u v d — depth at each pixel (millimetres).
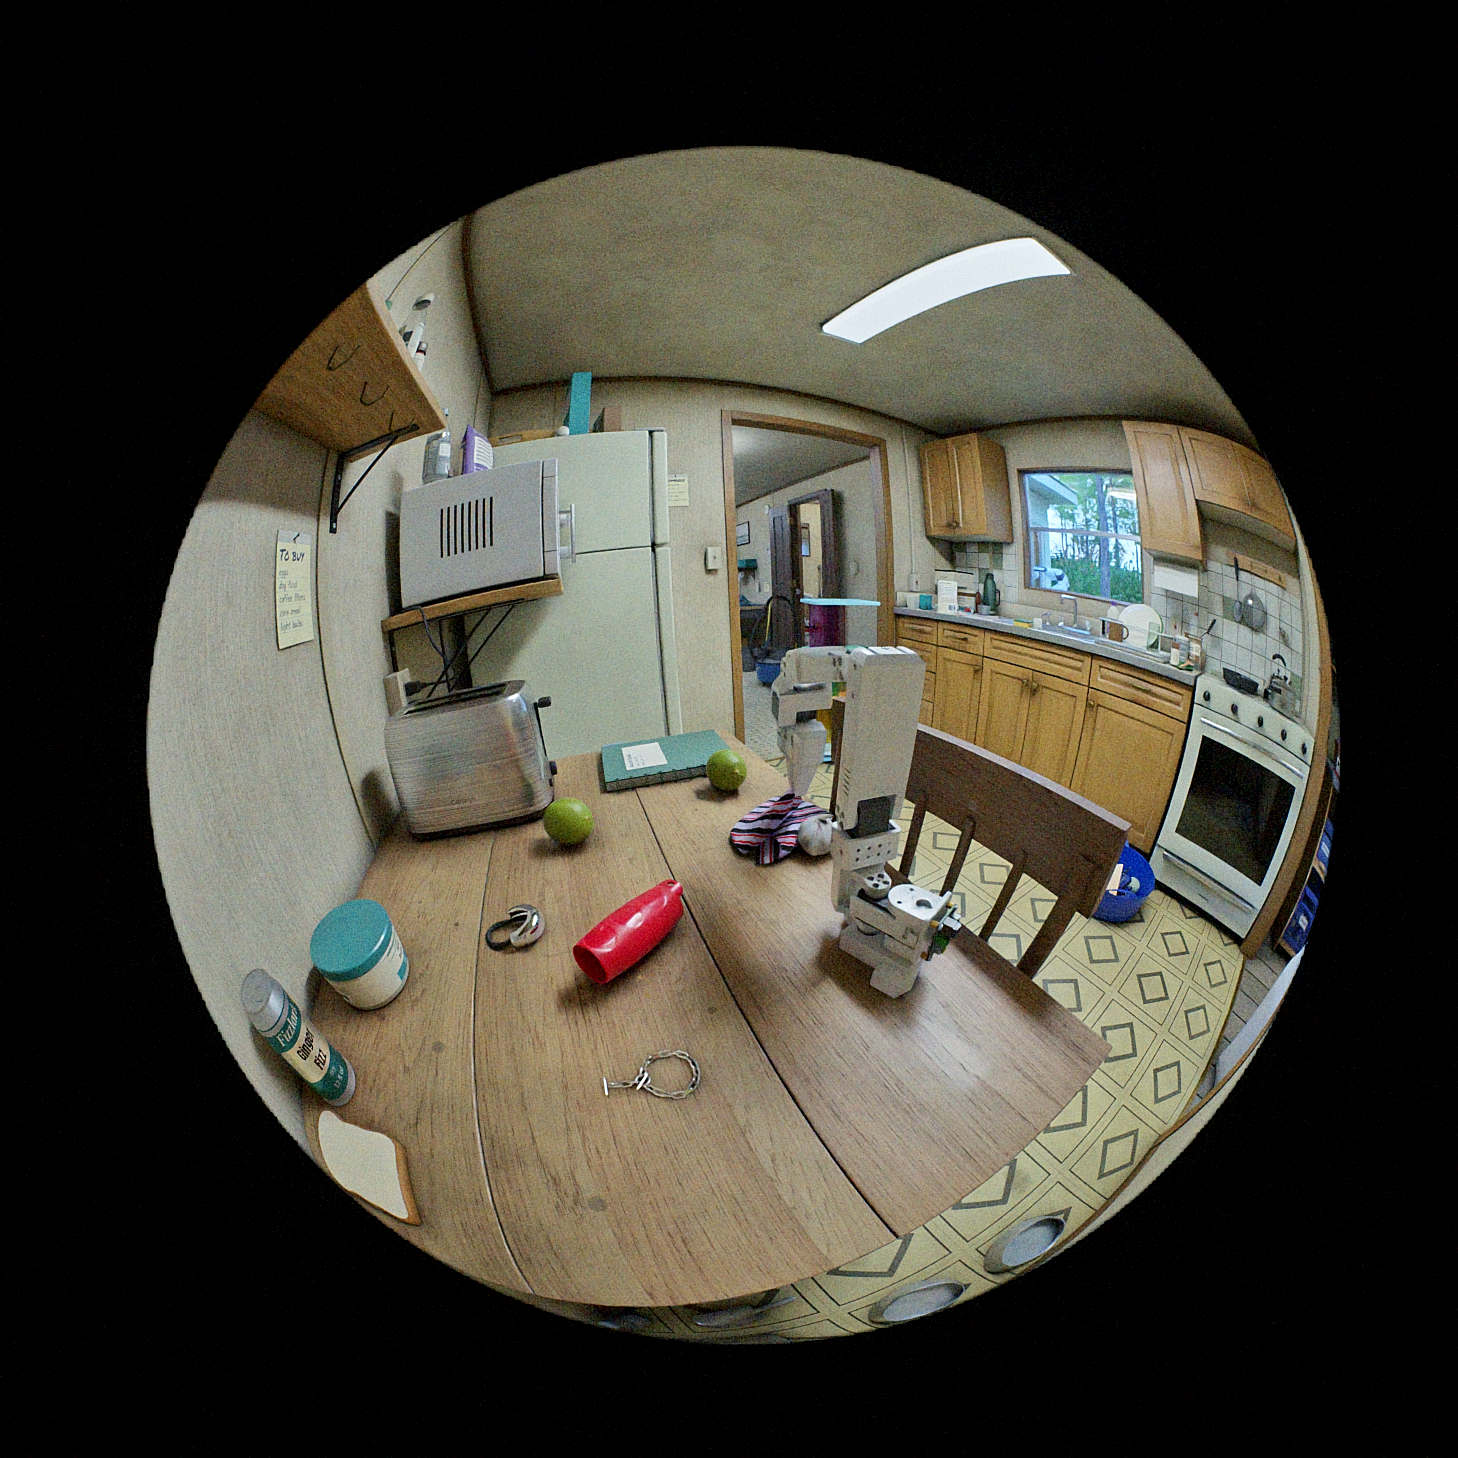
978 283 524
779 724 464
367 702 541
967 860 1608
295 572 273
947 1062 229
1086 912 263
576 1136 181
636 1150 178
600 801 656
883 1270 240
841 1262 85
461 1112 171
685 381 1690
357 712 499
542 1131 179
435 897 411
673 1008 306
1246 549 601
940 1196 121
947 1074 219
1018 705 1905
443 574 660
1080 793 1593
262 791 221
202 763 109
